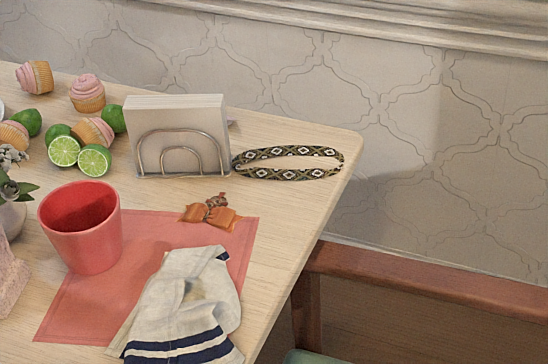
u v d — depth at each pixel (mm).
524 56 1479
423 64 1585
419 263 1128
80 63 1978
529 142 1605
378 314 1916
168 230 1117
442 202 1796
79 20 1886
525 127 1586
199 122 1148
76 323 996
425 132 1690
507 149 1636
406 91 1642
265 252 1073
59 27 1927
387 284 1117
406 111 1674
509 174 1674
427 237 1884
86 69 1983
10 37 2018
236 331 970
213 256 1065
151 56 1867
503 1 1426
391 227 1911
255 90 1805
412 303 1937
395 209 1868
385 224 1912
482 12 1441
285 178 1190
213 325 913
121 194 1187
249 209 1143
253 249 1079
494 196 1727
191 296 1009
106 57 1928
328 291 1982
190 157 1192
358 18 1565
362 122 1740
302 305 1230
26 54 2035
